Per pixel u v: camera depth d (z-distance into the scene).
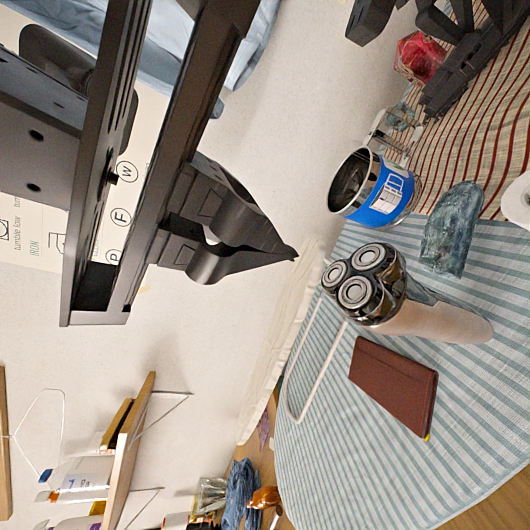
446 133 0.256
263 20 0.313
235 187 0.105
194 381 0.682
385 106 0.494
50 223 0.431
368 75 0.462
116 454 0.479
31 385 0.559
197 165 0.068
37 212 0.419
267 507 0.458
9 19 0.321
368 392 0.249
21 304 0.478
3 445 0.592
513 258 0.167
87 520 0.663
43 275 0.466
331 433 0.302
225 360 0.678
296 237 0.570
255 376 0.404
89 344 0.552
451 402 0.180
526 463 0.140
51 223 0.432
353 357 0.287
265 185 0.501
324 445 0.309
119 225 0.461
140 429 0.650
